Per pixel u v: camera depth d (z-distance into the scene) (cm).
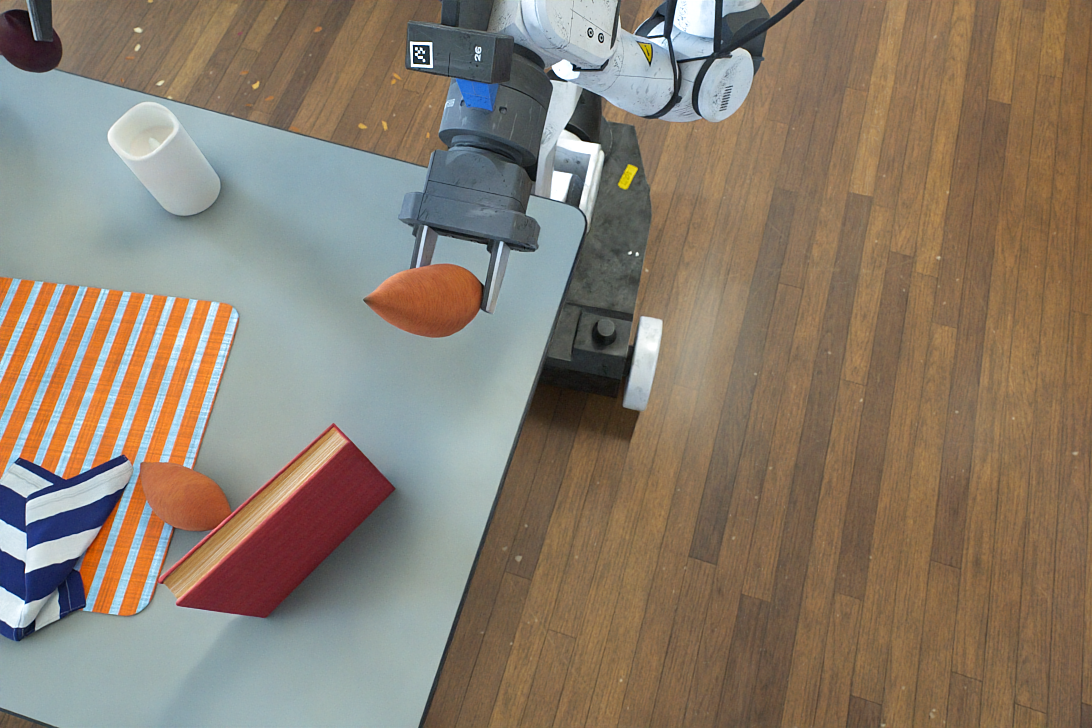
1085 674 148.0
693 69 80.0
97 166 104.2
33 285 97.3
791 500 160.6
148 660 80.9
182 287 97.3
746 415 167.6
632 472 163.0
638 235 165.3
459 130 63.1
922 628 151.1
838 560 156.0
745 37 74.2
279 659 80.8
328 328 95.1
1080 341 173.6
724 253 182.7
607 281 161.2
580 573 155.3
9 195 102.6
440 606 82.7
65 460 88.8
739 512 159.7
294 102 200.3
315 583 83.7
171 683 80.1
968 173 190.6
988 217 185.9
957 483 161.8
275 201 102.0
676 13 81.7
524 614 152.5
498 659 149.4
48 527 83.2
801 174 190.9
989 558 156.0
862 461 163.6
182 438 89.7
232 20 210.8
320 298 96.6
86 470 88.4
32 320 95.5
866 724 144.9
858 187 189.4
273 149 105.2
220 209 101.6
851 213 186.6
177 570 64.4
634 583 154.5
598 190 169.6
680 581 154.6
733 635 150.8
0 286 97.3
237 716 78.9
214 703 79.3
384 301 57.6
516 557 156.6
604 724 145.1
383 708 79.0
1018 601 153.0
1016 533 157.9
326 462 67.4
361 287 97.2
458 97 63.2
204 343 94.2
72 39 208.4
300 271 98.1
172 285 97.4
